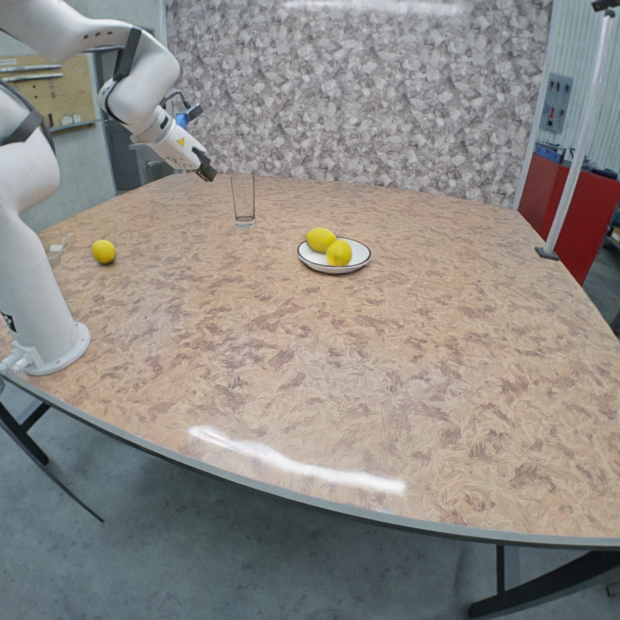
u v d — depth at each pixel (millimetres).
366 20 958
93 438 1085
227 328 513
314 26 1012
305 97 1186
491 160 1129
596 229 1579
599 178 1424
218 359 455
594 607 593
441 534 311
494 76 951
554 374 437
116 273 657
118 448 1065
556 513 265
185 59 1185
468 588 715
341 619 668
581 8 2139
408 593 720
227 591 718
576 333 523
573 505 269
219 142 1385
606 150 2891
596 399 391
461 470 319
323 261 700
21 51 1653
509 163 1113
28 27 278
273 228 872
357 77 1093
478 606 624
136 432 345
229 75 1195
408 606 690
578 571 366
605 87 2519
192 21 1079
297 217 950
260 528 881
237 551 816
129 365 435
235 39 1099
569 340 505
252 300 581
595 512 258
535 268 742
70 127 2352
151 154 1981
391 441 353
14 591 587
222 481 368
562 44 2442
